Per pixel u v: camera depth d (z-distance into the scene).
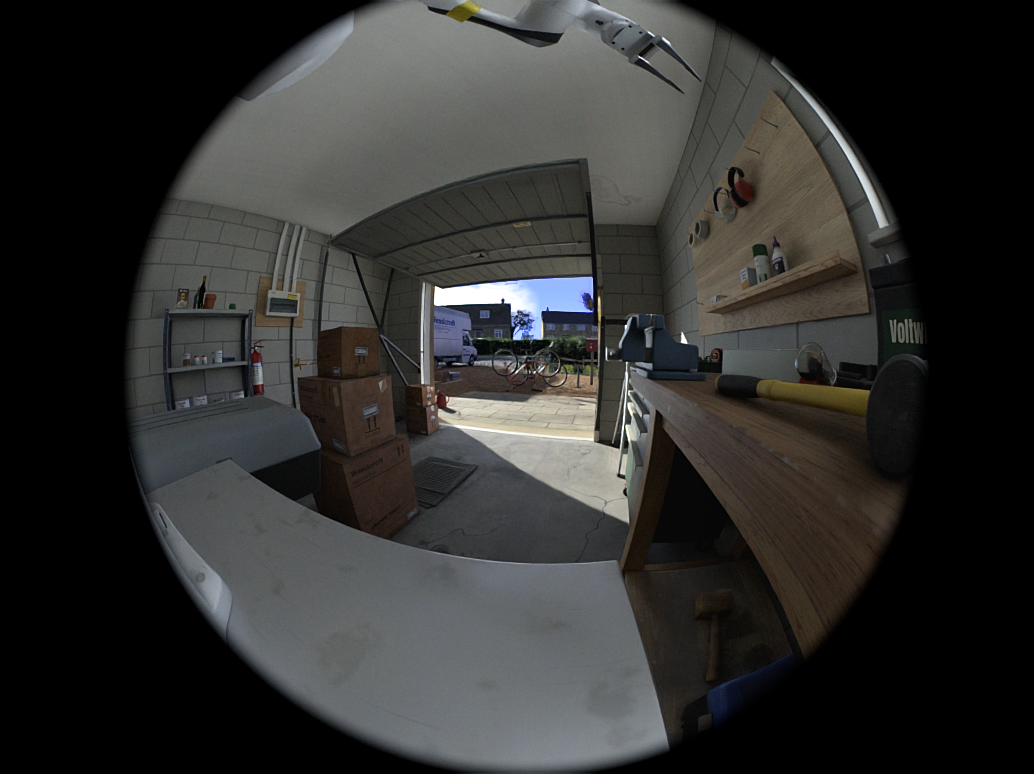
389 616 0.060
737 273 0.820
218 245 0.743
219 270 0.843
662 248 2.109
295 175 0.906
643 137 0.998
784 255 0.433
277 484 0.466
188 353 0.600
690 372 0.424
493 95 0.762
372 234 1.628
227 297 1.006
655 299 2.328
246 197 0.755
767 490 0.083
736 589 0.384
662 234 2.026
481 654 0.050
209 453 0.244
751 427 0.126
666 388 0.330
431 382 3.420
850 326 0.228
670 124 0.803
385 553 0.100
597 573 0.096
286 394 1.787
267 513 0.090
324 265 2.060
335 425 0.856
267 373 1.558
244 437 0.379
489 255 2.350
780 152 0.254
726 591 0.364
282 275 1.592
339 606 0.054
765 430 0.115
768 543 0.111
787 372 0.269
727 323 0.984
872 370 0.107
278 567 0.056
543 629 0.064
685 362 0.452
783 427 0.113
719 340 1.121
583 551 1.003
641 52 0.119
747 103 0.240
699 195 1.038
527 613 0.073
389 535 0.991
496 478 1.797
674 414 0.283
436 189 1.203
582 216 1.531
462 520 1.253
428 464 1.910
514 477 1.821
